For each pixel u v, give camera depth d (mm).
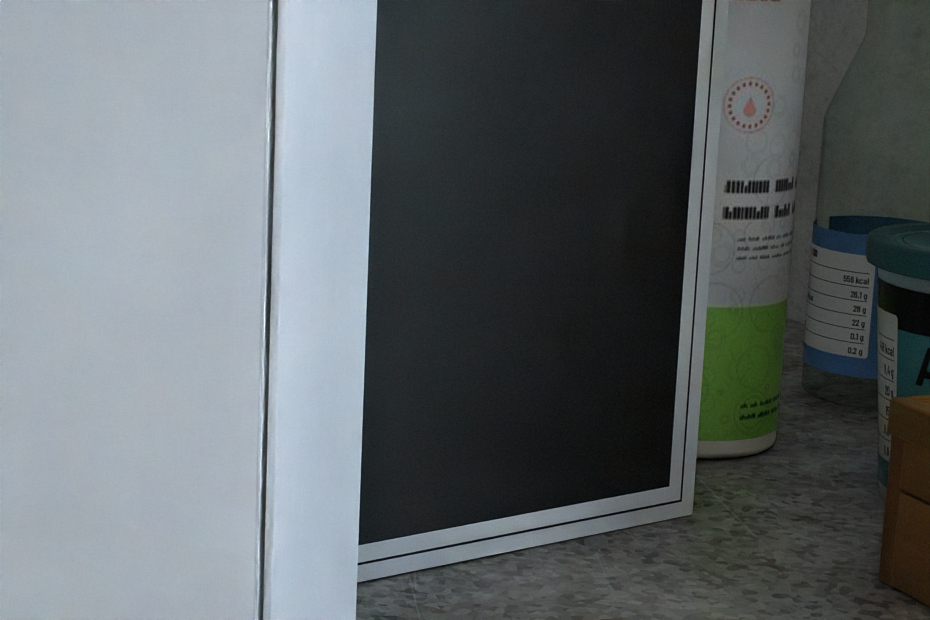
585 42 586
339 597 430
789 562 610
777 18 688
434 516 586
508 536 605
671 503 645
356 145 412
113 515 367
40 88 352
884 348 664
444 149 562
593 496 623
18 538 370
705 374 709
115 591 370
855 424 778
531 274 590
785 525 647
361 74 412
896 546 587
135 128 351
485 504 597
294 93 353
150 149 352
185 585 367
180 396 360
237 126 349
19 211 358
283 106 347
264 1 343
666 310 627
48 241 358
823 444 747
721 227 698
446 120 561
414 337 569
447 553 592
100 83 351
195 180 352
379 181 551
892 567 590
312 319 382
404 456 575
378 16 540
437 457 582
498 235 580
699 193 626
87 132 353
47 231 358
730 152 693
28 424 366
